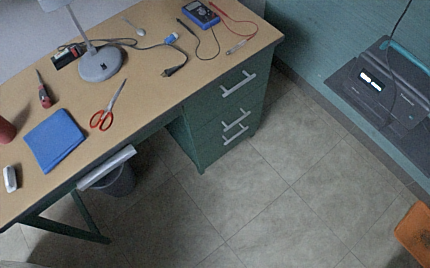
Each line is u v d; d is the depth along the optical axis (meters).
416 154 0.993
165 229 1.378
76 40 0.909
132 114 0.757
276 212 1.403
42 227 0.821
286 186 1.465
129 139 0.740
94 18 0.923
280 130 1.621
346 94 1.129
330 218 1.377
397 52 0.938
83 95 0.795
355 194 1.428
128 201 1.449
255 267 1.282
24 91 0.814
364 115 1.083
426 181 1.276
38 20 0.786
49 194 0.665
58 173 0.681
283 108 1.690
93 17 0.918
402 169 1.386
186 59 0.830
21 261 1.295
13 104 0.792
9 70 0.831
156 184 1.490
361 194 1.427
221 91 0.937
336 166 1.506
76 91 0.803
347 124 1.575
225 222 1.388
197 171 1.519
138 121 0.746
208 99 0.918
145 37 0.897
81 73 0.807
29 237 1.356
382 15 0.986
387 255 1.272
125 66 0.840
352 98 1.119
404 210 1.373
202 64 0.832
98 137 0.727
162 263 1.301
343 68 1.195
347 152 1.543
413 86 0.867
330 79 1.167
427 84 0.869
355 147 1.556
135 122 0.745
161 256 1.316
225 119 1.129
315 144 1.573
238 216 1.400
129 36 0.903
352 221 1.363
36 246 1.334
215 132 1.158
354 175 1.478
